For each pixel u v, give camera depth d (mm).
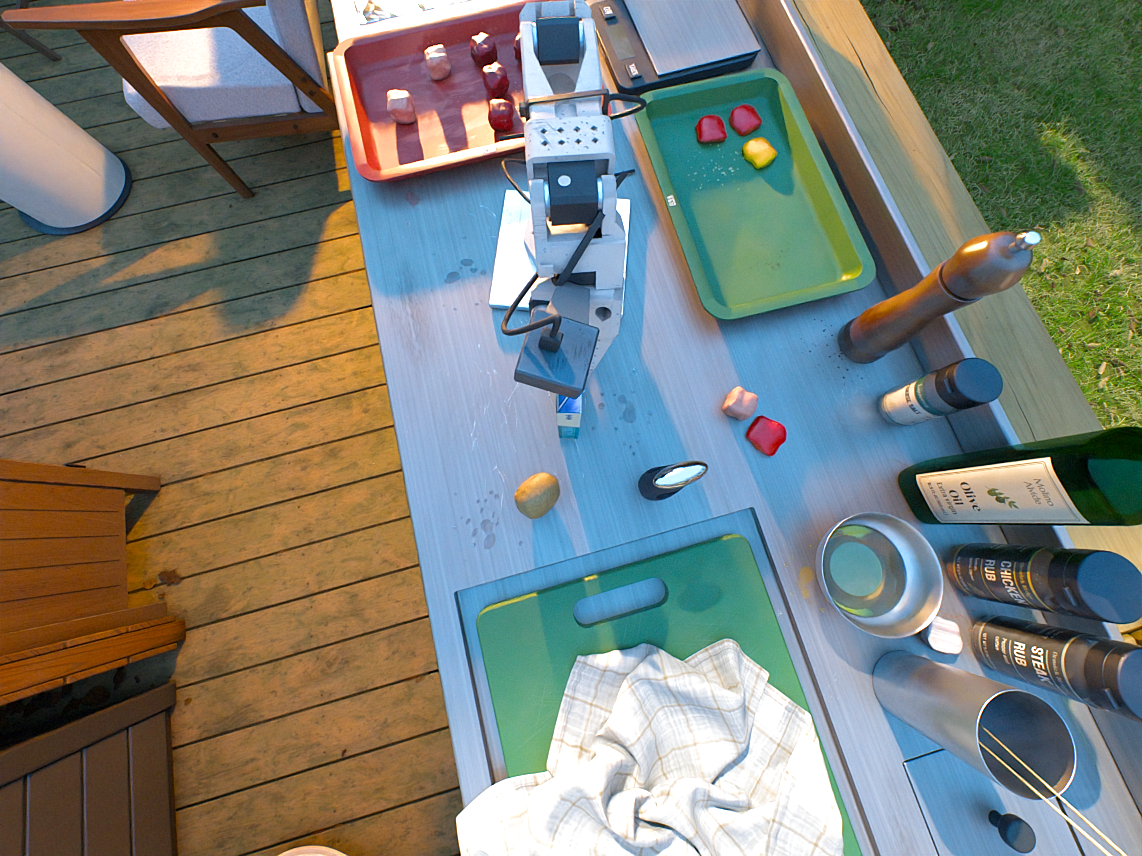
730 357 517
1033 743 344
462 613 462
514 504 477
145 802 1090
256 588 1301
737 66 608
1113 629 397
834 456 490
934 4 2335
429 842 1153
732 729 399
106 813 1005
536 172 276
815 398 506
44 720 1219
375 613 1285
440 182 575
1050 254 1963
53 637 1000
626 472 485
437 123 593
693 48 601
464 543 467
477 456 489
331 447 1401
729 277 539
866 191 526
